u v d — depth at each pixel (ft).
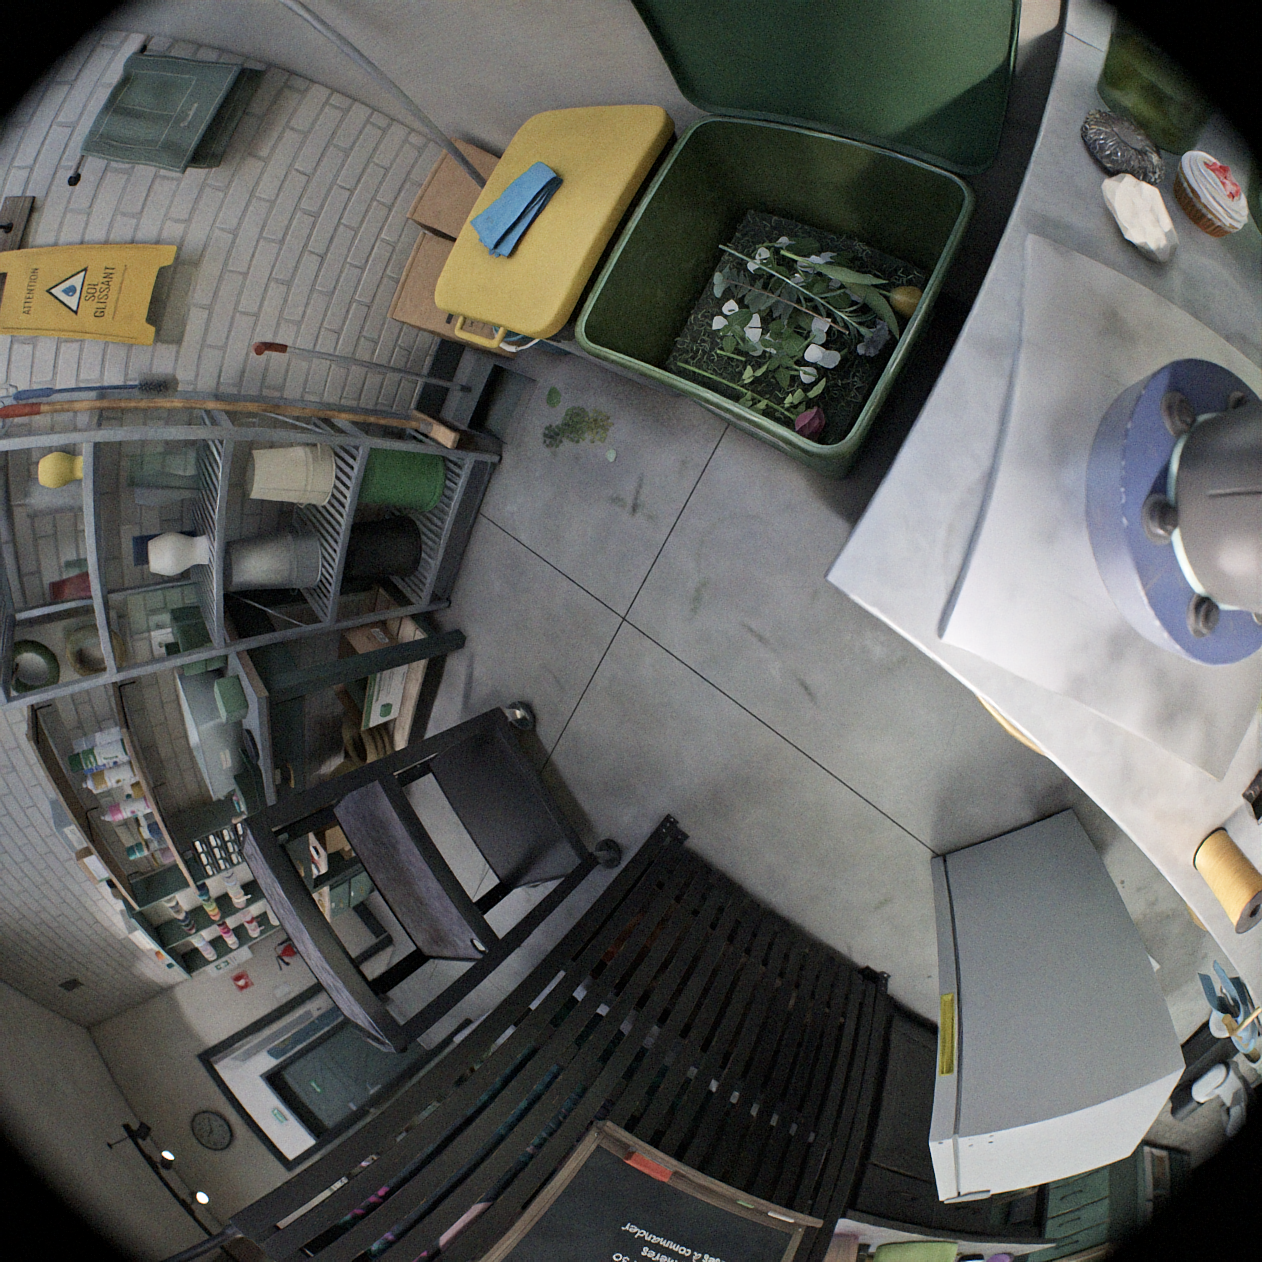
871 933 3.731
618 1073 2.219
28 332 0.907
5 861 1.759
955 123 0.692
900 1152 1.801
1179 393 0.293
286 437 2.792
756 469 3.630
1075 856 2.090
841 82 0.807
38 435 1.079
